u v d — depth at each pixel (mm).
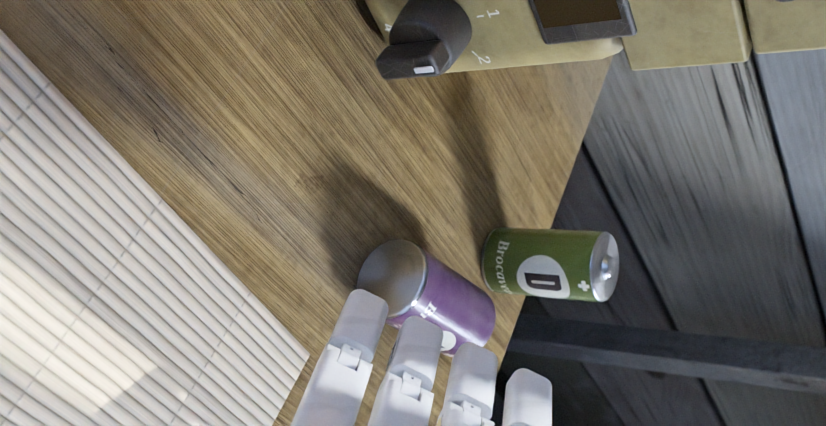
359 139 340
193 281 271
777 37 258
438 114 383
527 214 454
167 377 265
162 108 263
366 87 342
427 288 324
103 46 246
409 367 252
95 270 243
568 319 1096
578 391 1427
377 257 339
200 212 277
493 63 317
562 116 483
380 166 351
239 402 289
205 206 278
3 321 222
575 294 393
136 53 255
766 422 1246
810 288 926
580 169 903
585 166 895
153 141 261
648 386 1301
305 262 317
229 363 285
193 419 273
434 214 384
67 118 234
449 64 301
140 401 257
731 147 785
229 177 286
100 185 243
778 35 257
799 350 926
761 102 730
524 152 449
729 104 740
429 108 378
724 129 768
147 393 259
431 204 382
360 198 342
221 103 282
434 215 384
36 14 229
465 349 273
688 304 1051
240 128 289
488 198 421
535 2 283
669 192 877
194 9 271
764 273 932
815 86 687
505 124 432
